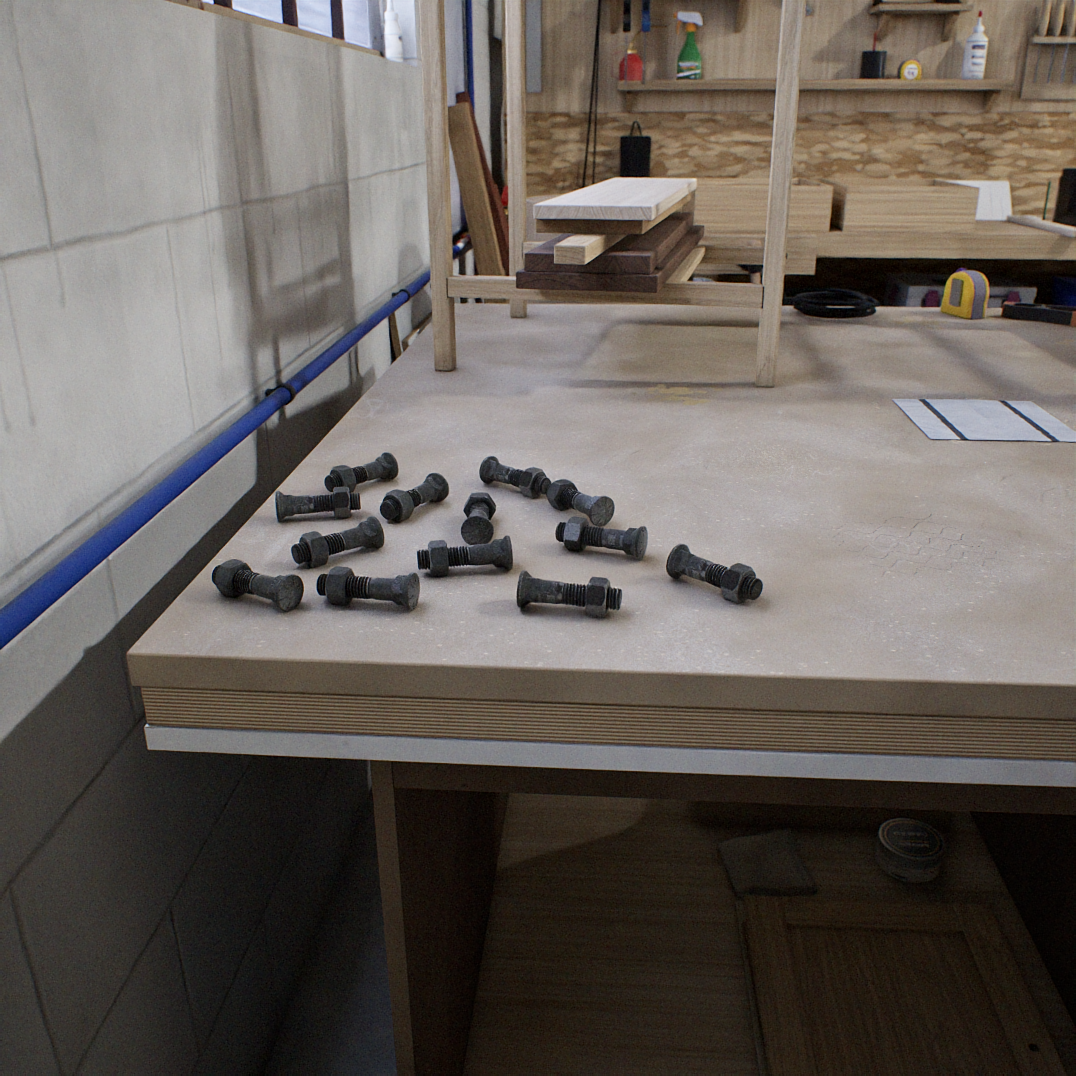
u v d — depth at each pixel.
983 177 3.487
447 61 2.591
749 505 0.876
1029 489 0.908
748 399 1.205
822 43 3.370
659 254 1.244
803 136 3.486
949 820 1.677
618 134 3.534
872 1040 1.263
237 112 1.201
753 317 1.702
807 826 1.704
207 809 1.163
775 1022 1.285
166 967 1.059
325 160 1.571
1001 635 0.652
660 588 0.723
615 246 1.244
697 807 1.746
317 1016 1.470
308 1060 1.400
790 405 1.179
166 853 1.055
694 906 1.535
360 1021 1.462
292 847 1.488
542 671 0.620
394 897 0.855
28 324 0.782
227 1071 1.239
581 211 1.168
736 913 1.518
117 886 0.948
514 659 0.630
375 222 1.909
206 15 1.101
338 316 1.671
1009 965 1.365
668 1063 1.277
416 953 0.928
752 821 1.709
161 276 1.012
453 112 2.533
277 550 0.792
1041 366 1.358
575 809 1.756
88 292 0.871
